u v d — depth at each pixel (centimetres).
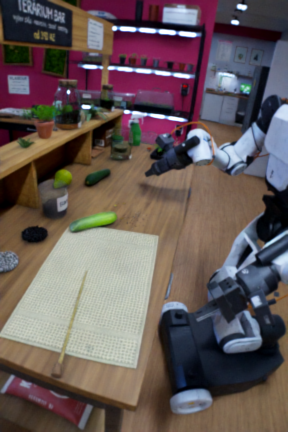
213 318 126.5
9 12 70.0
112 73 257.5
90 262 75.3
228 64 733.8
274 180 81.4
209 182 365.3
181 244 236.5
